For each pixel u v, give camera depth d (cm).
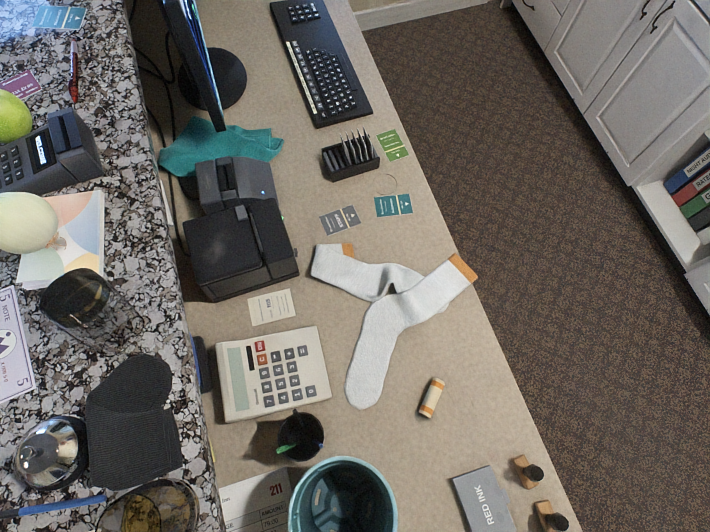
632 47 164.6
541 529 80.7
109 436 54.8
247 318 94.0
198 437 56.5
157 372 58.7
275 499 81.5
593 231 188.4
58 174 66.1
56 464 51.6
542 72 220.3
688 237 174.4
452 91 215.0
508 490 82.9
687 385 165.6
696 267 166.2
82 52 79.6
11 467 54.9
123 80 77.4
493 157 201.3
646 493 152.1
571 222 189.8
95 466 53.3
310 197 105.1
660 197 180.9
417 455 84.8
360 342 91.9
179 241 99.5
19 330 61.1
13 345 60.3
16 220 57.1
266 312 94.3
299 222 102.6
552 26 200.0
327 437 85.7
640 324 173.8
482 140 204.7
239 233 87.2
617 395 163.8
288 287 96.7
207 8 127.0
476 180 196.7
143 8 126.5
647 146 170.1
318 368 89.3
